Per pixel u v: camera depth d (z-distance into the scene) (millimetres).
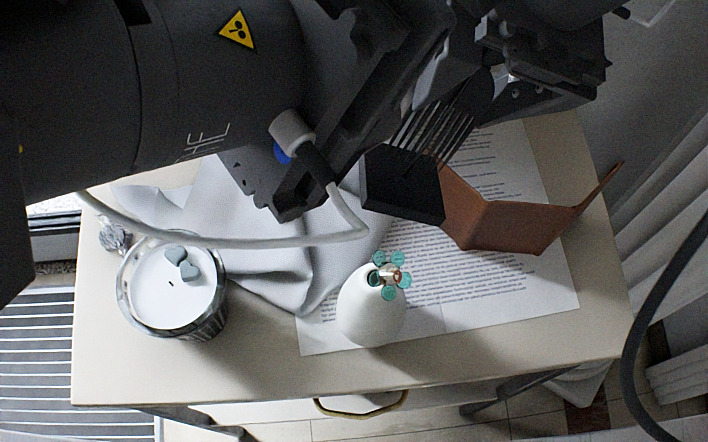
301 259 515
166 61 136
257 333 514
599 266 542
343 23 157
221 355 505
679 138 681
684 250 129
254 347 508
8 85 108
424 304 526
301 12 166
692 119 645
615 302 527
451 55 271
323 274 527
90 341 506
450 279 536
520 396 1257
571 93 292
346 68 161
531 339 513
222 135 162
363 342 476
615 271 540
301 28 168
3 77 107
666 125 976
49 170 124
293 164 189
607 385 1263
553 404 1248
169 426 1220
